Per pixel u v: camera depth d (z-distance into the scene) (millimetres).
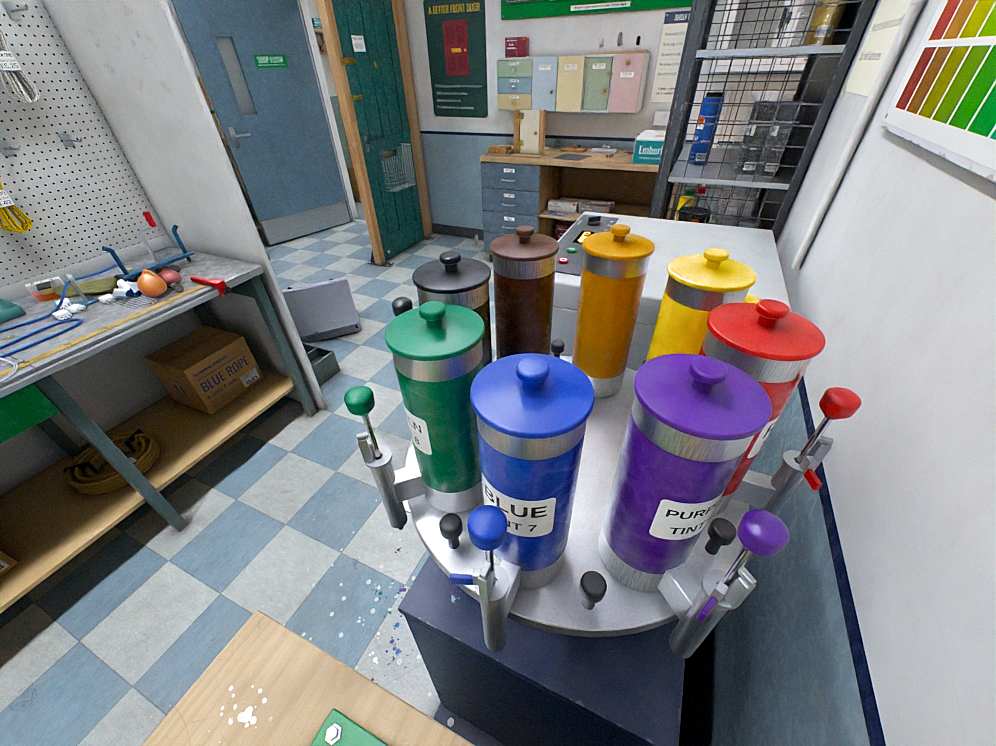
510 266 616
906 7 756
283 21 3586
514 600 488
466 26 3190
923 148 547
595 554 530
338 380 2404
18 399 1115
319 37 4634
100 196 1609
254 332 2031
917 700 347
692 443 326
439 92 3565
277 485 1810
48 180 1469
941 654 335
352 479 1825
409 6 3277
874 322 577
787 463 503
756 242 1121
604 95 2894
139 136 1542
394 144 3541
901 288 533
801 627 557
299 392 2054
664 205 1839
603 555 511
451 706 1086
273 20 3530
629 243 625
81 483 1575
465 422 479
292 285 3473
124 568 1525
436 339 424
